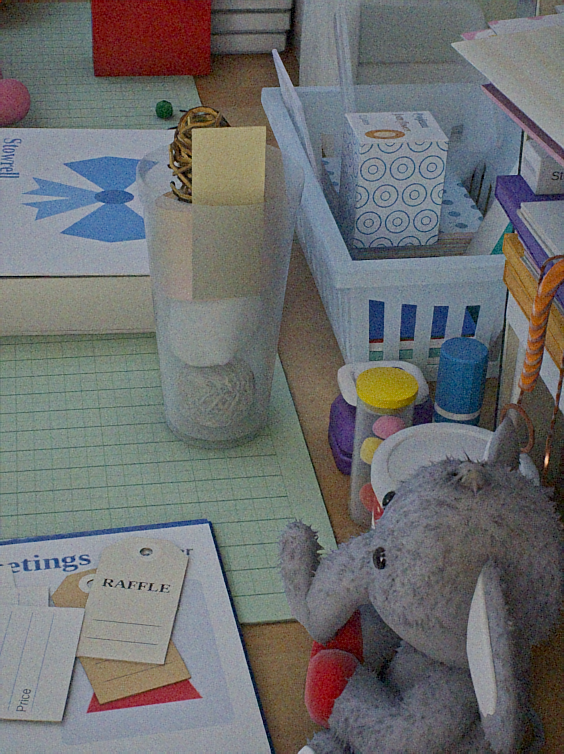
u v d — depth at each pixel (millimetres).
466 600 534
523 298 699
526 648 553
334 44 1122
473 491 543
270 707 662
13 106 1152
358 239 948
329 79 1149
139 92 1298
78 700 649
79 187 1013
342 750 577
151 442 833
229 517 776
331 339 946
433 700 555
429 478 558
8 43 1393
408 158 922
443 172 932
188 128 746
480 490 545
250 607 715
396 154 919
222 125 754
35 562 727
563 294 624
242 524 772
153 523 769
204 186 732
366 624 618
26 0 1516
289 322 963
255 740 634
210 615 700
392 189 932
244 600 720
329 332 954
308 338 946
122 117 1247
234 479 806
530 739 652
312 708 588
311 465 820
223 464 817
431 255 991
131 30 1309
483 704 515
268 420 857
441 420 772
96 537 746
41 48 1385
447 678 559
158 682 659
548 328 661
